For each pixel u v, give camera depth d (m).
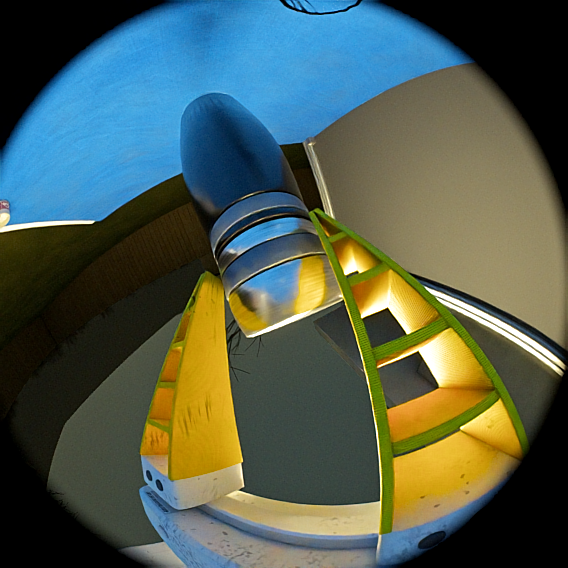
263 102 0.323
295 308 0.053
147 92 0.123
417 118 0.221
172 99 0.185
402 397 0.909
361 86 0.235
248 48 0.099
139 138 0.257
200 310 0.063
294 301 0.053
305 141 0.730
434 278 0.470
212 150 0.064
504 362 0.244
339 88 0.264
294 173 4.603
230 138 0.064
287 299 0.053
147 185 0.574
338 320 2.021
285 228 0.058
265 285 0.055
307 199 4.998
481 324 0.426
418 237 0.482
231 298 0.065
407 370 1.079
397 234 0.577
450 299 0.391
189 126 0.077
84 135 0.106
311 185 4.874
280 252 0.055
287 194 0.066
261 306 0.055
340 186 0.756
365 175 0.577
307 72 0.195
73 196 0.246
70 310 3.457
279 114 0.417
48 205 0.161
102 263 3.649
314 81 0.235
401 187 0.451
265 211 0.059
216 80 0.178
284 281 0.054
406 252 0.568
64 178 0.154
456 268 0.361
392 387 1.027
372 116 0.356
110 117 0.121
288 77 0.215
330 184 0.817
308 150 0.757
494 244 0.191
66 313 3.390
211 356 0.059
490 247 0.208
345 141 0.551
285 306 0.053
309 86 0.260
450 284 0.403
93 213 0.443
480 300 0.283
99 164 0.233
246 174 0.061
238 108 0.077
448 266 0.393
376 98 0.281
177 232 4.234
